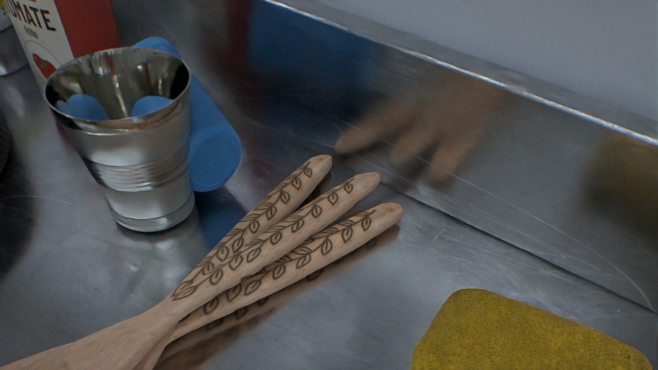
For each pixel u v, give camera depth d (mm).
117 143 341
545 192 357
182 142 368
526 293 373
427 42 362
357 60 385
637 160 309
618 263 355
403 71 368
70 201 433
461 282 379
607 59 313
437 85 359
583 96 323
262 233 388
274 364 342
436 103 367
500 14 335
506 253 395
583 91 332
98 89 386
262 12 412
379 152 423
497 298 318
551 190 353
